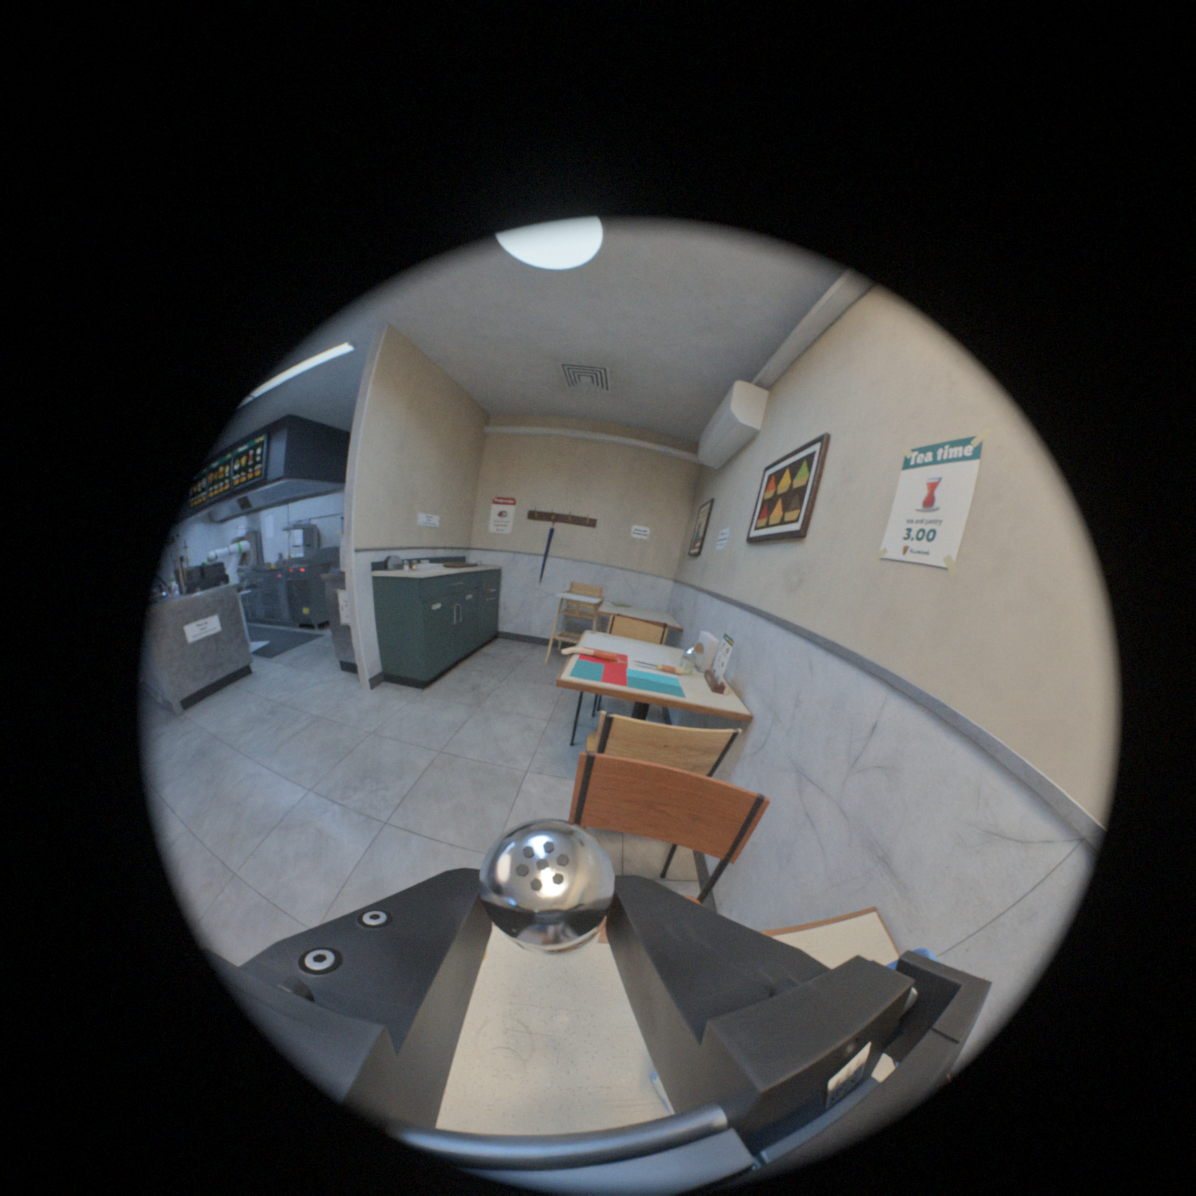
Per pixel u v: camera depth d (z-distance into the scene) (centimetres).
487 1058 13.4
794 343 55.6
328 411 111.3
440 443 157.8
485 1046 14.4
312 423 114.9
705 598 180.2
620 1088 13.3
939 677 33.2
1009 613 19.7
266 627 222.3
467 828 109.0
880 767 44.0
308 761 102.0
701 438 163.7
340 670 186.3
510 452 225.5
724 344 83.5
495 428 203.6
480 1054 13.5
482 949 6.1
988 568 22.2
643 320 75.5
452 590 196.7
